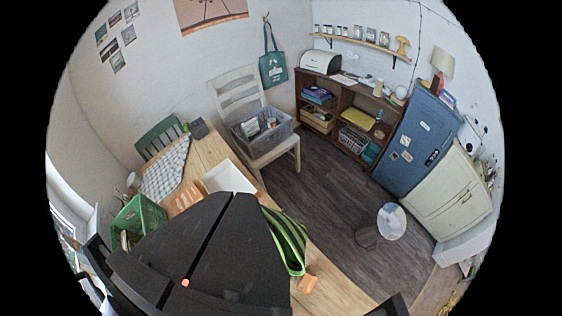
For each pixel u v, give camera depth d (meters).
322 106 1.299
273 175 1.439
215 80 0.849
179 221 0.061
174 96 0.770
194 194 0.520
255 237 0.057
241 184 0.550
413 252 0.702
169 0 0.276
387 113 1.006
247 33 0.784
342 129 1.461
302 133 1.753
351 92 1.120
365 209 1.088
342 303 0.250
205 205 0.078
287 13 0.796
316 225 1.089
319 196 1.241
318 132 1.547
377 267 0.754
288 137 1.086
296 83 1.343
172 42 0.523
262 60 0.984
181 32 0.511
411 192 0.828
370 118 1.097
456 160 0.369
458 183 0.375
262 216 0.072
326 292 0.286
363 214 1.066
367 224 0.794
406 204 0.916
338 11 0.699
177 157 0.701
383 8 0.390
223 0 0.490
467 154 0.290
